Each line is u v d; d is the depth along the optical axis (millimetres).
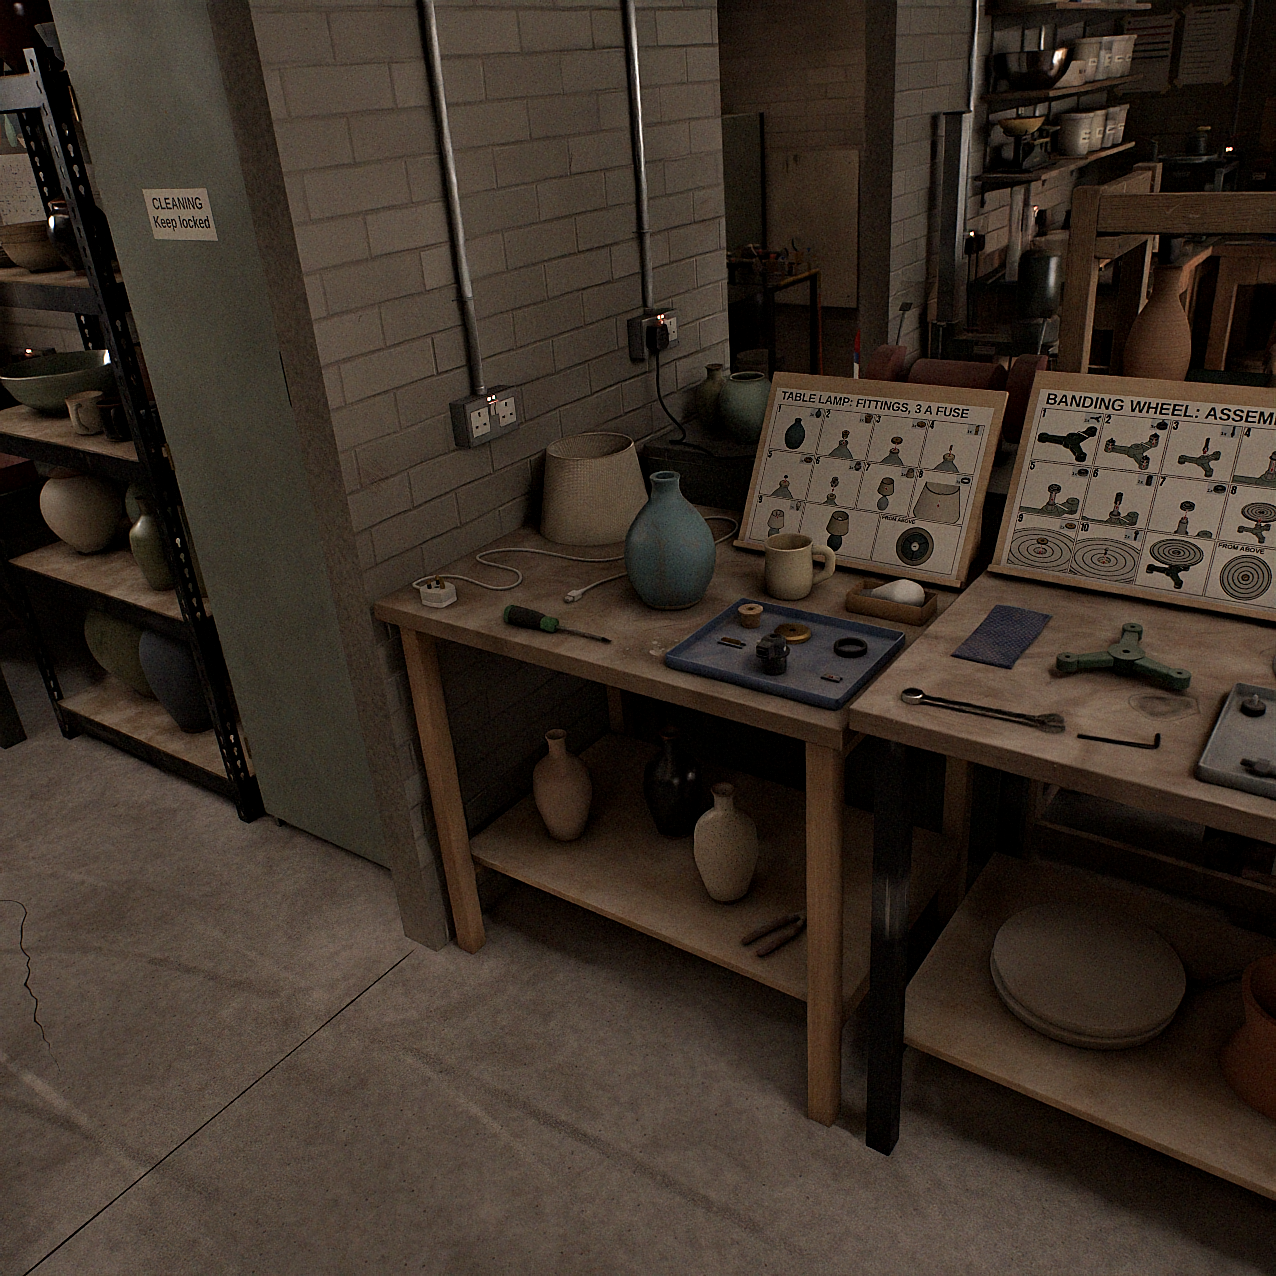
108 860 2835
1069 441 1828
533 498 2397
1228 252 4513
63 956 2520
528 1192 1899
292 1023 2287
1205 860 2537
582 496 2218
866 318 3728
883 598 1853
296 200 1773
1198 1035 1794
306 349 1881
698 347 2798
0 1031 2325
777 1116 2001
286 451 2209
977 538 2038
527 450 2349
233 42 1691
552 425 2399
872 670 1677
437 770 2221
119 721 3234
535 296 2272
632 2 2292
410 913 2445
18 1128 2097
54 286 2435
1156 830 2646
